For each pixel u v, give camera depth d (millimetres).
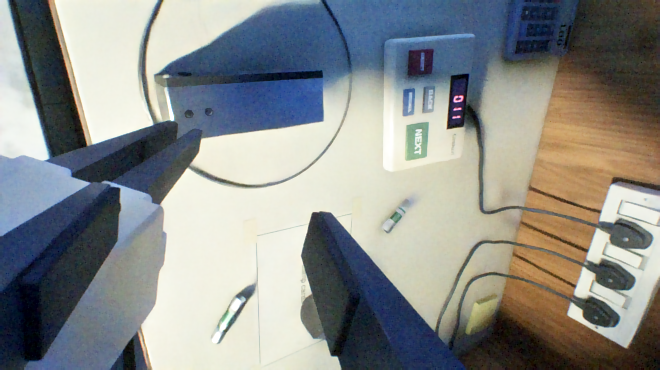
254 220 338
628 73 481
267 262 363
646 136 477
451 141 408
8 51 314
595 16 501
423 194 471
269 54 294
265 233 350
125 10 232
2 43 310
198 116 217
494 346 734
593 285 548
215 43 268
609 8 485
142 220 89
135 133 157
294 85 246
